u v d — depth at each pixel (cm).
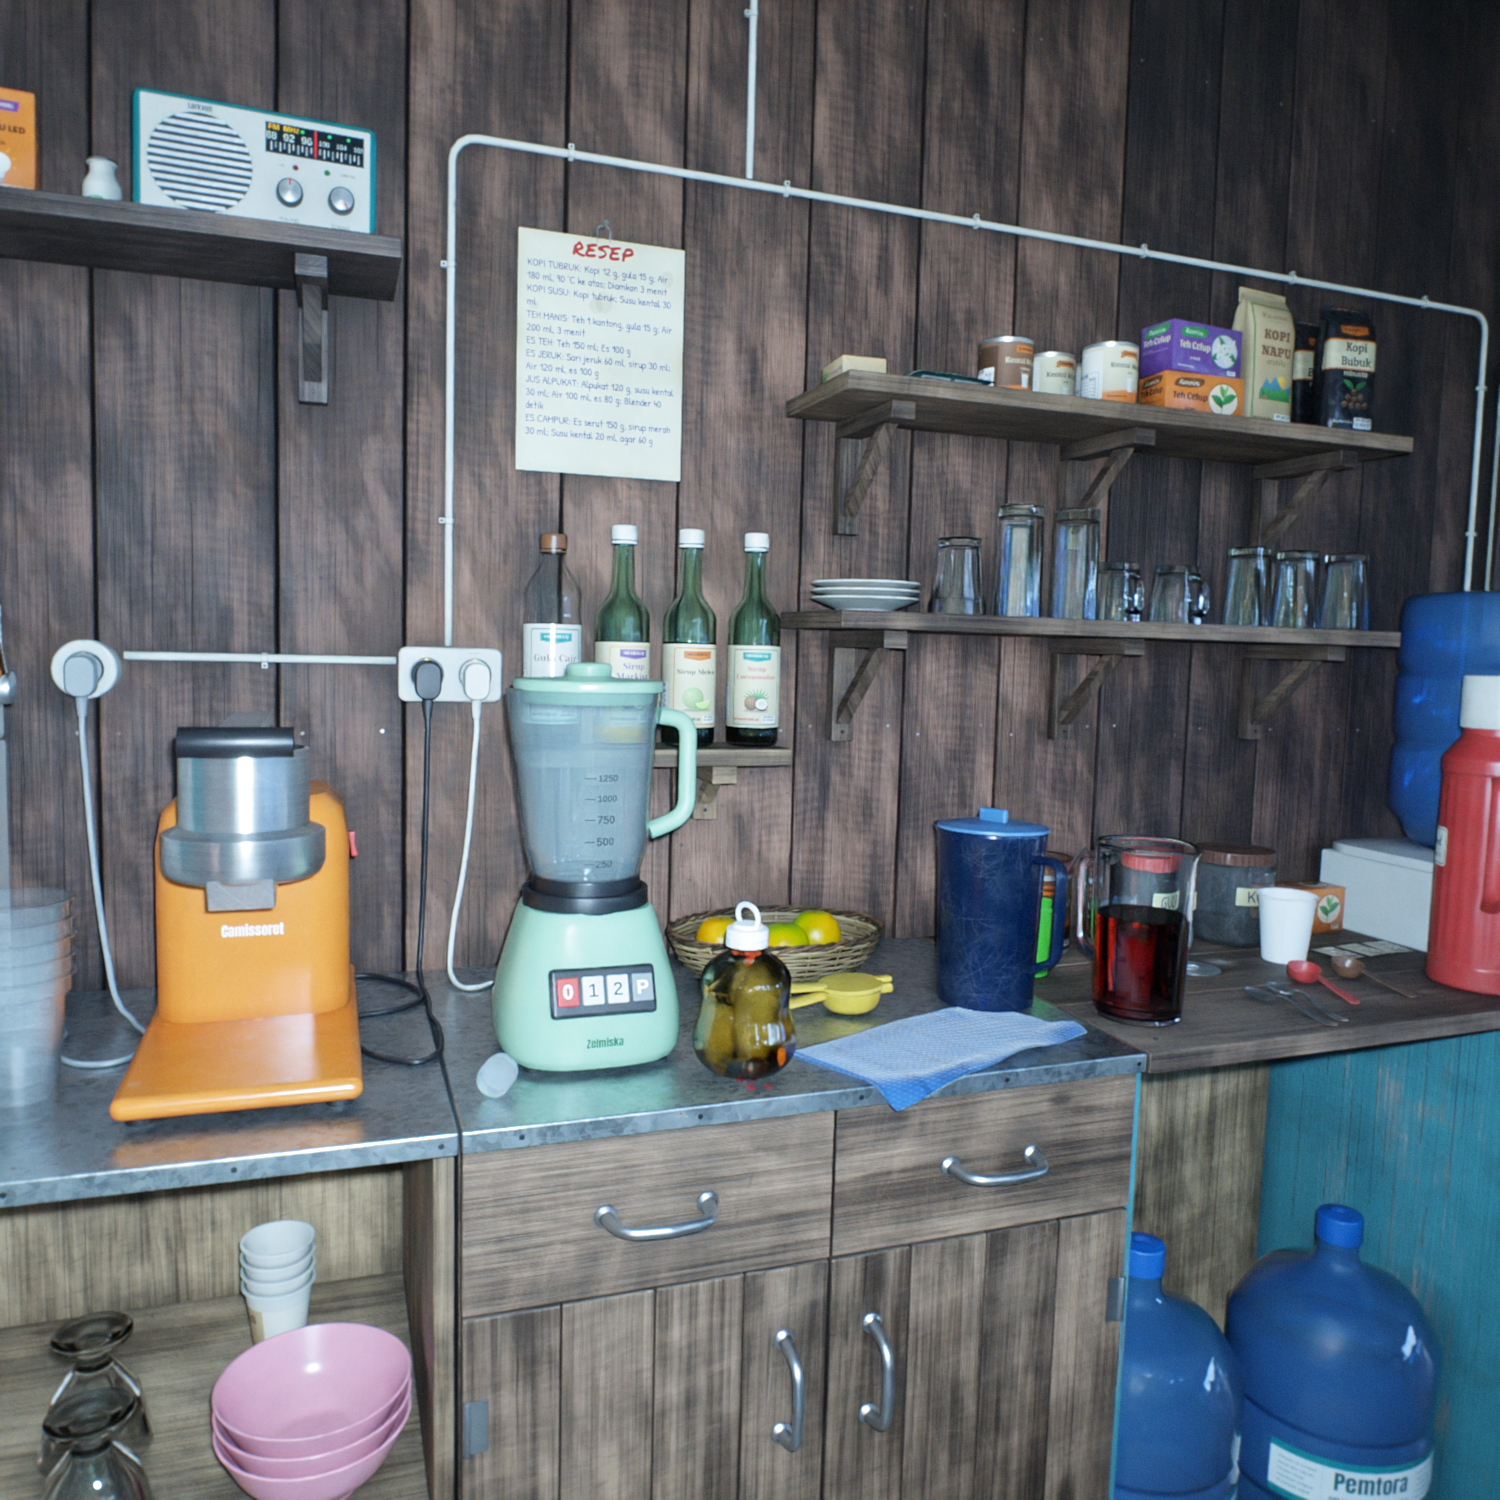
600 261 142.0
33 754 126.6
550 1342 101.2
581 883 111.4
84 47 122.2
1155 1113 182.7
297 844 100.9
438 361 137.3
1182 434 155.9
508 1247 99.1
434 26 133.8
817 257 152.2
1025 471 165.7
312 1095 97.6
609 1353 103.2
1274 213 176.5
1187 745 179.8
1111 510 171.2
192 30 125.5
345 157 122.2
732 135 147.0
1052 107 162.1
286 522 133.2
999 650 167.7
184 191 116.3
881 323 156.1
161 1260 134.6
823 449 154.9
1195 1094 185.1
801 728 157.4
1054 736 168.5
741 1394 108.3
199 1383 120.9
